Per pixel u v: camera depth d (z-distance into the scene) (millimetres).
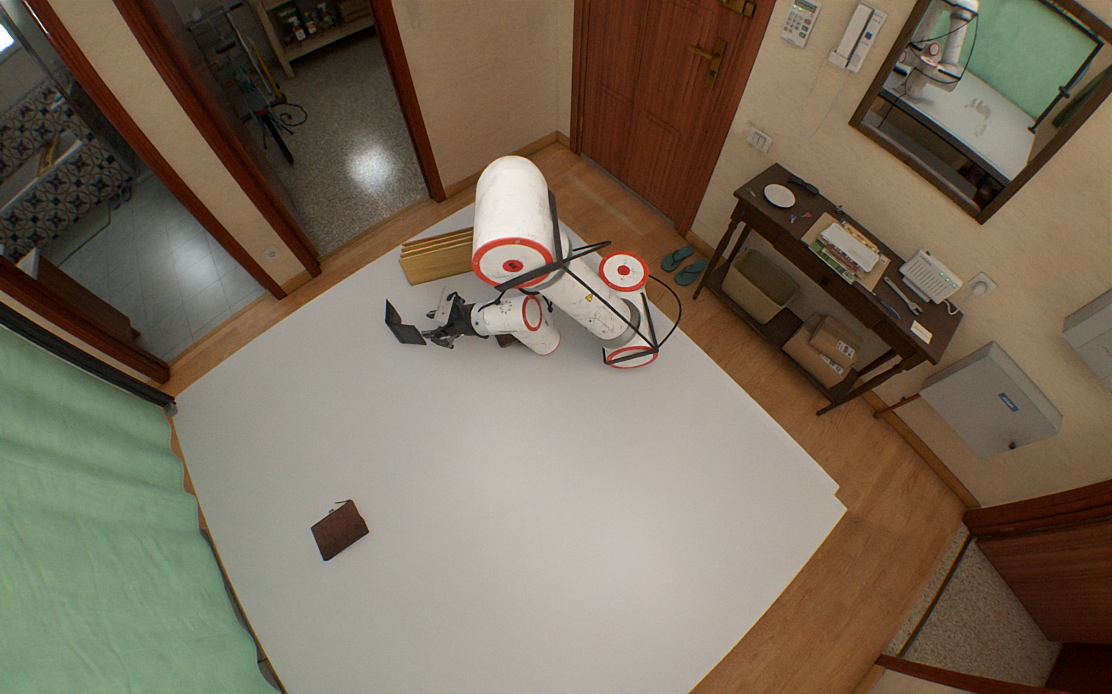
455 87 2042
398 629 783
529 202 563
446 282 1186
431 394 1030
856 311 1411
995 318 1204
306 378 1046
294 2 3173
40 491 467
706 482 933
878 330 1391
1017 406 1183
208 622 680
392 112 3077
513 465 952
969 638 1396
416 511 900
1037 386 1155
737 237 2111
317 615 786
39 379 580
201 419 985
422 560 852
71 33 774
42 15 659
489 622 796
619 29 1832
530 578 839
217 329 2155
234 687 619
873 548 1639
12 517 385
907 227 1337
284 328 1116
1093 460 1025
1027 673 1257
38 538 414
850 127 1301
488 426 994
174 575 668
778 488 922
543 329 920
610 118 2309
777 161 1647
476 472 943
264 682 699
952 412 1460
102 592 480
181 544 751
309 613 786
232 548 839
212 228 1668
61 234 2621
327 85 3341
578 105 2454
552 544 872
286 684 710
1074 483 1127
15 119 2065
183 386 1989
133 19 897
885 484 1774
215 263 2387
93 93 951
